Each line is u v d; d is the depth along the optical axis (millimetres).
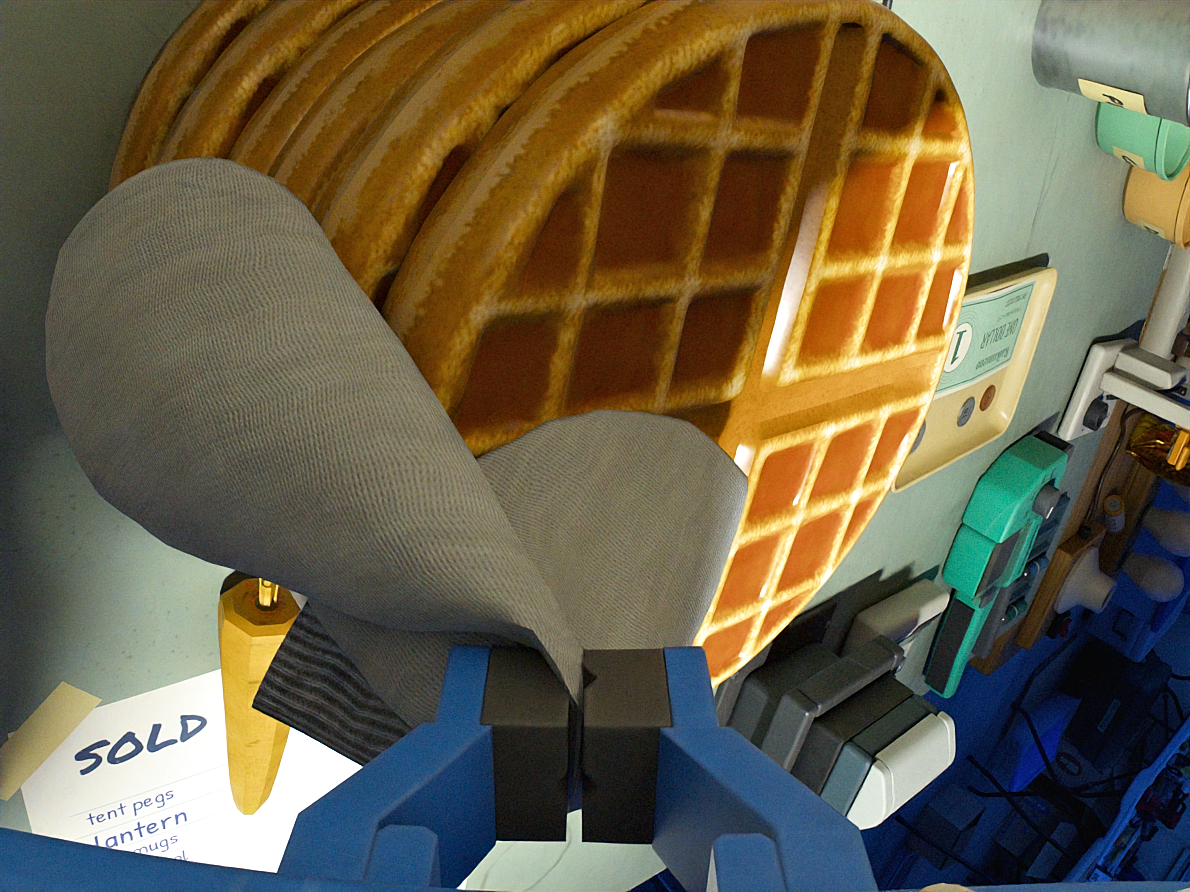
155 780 346
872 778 485
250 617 313
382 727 159
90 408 157
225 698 329
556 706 103
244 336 135
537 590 110
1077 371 762
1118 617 4420
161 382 141
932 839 4127
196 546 148
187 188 155
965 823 4023
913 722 520
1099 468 998
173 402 139
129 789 340
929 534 679
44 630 299
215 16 247
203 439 134
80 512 292
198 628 332
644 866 620
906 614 648
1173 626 5505
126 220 158
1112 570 1123
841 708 530
